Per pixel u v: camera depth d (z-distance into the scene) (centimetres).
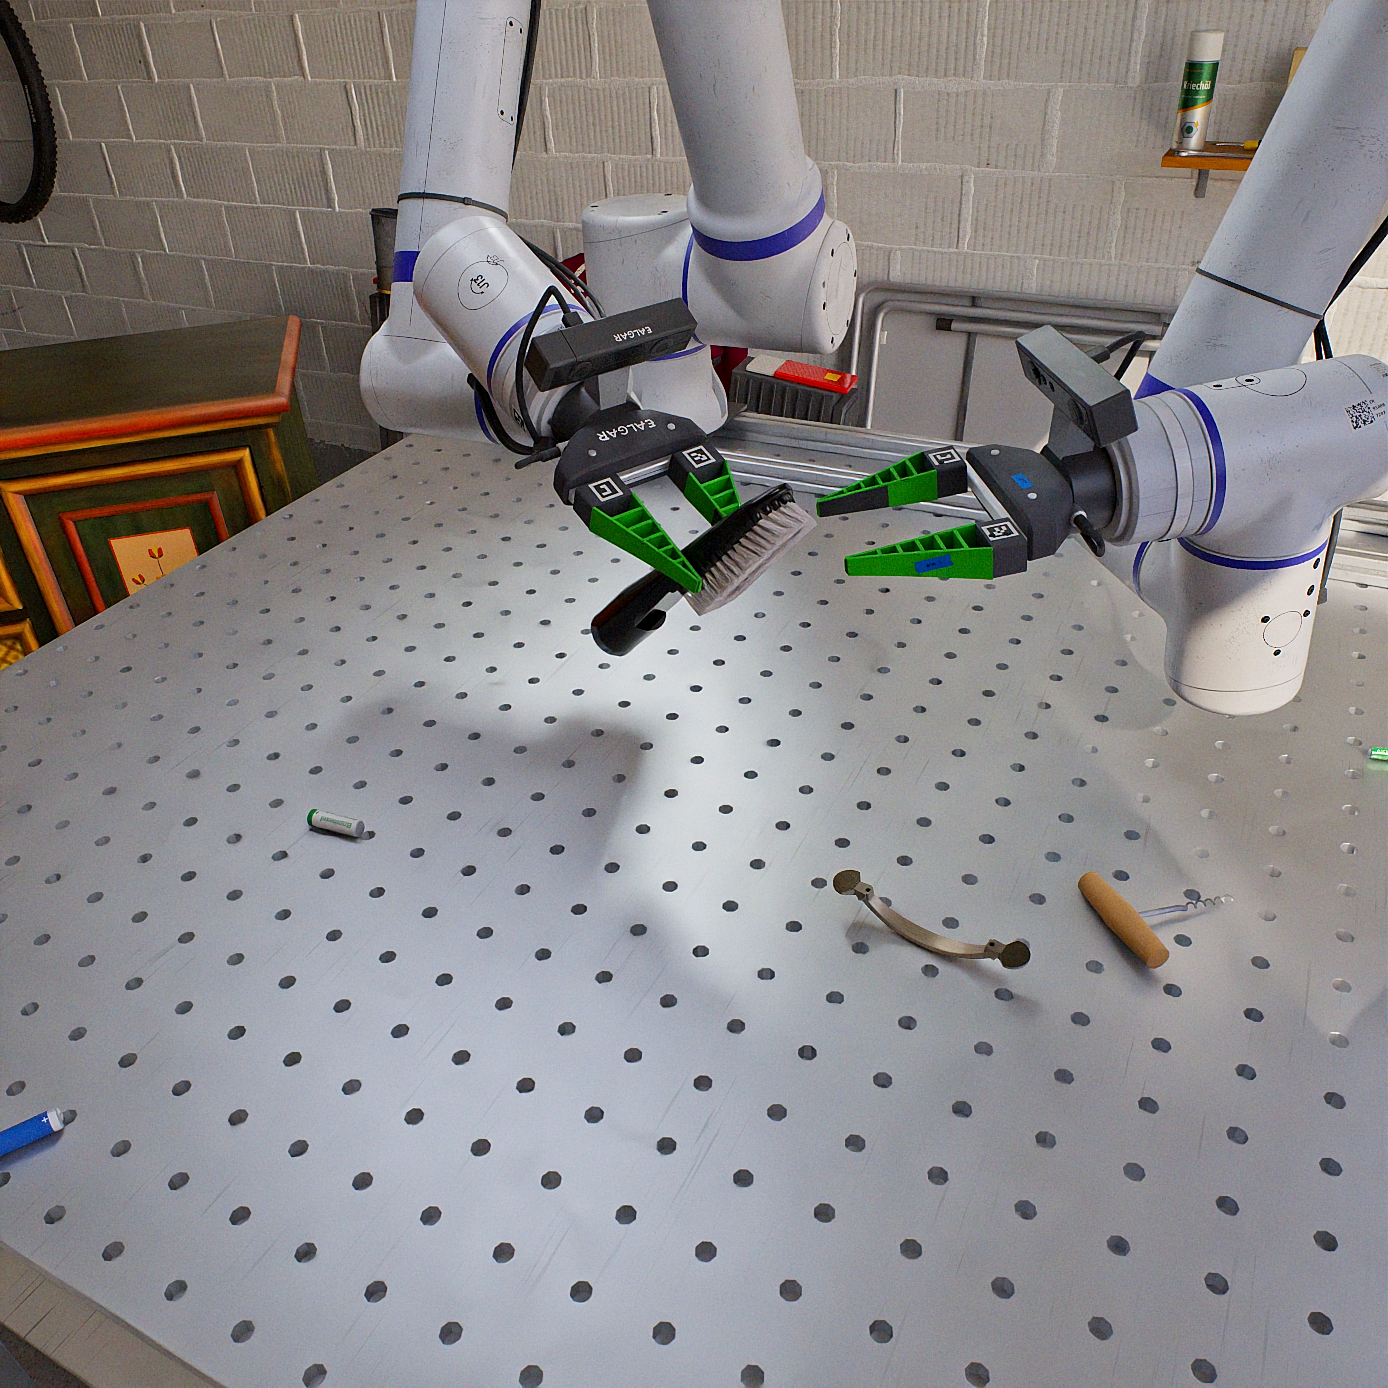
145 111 327.0
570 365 76.7
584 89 262.7
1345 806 91.5
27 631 182.8
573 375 77.9
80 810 99.0
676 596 84.5
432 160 99.3
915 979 79.0
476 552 136.3
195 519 181.6
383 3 274.6
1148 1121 68.8
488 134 99.9
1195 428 72.8
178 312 364.4
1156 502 73.4
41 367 188.9
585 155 271.0
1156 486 73.0
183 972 82.8
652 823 94.0
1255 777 94.9
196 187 333.2
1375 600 117.2
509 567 132.6
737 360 272.9
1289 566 77.2
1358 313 214.6
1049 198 229.3
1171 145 214.5
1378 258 208.5
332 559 136.7
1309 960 78.4
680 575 78.1
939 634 115.9
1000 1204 64.9
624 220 138.0
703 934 83.5
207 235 341.1
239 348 191.4
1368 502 129.3
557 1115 71.3
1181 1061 72.2
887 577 126.2
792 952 81.6
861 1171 67.1
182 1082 75.0
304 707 110.7
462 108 98.5
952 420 257.0
